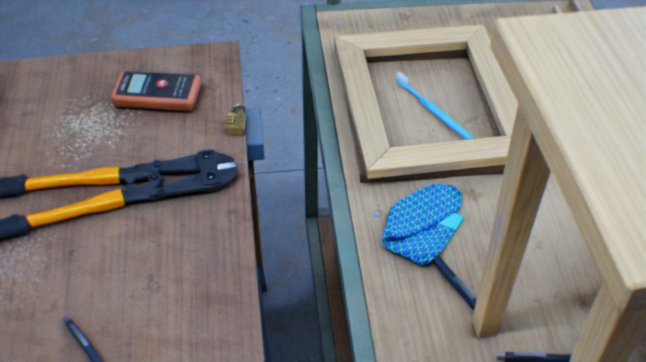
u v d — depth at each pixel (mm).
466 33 1407
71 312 1128
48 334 1103
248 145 1373
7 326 1109
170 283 1164
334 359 1674
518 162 819
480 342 1050
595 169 627
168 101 1375
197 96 1403
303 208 2227
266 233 2169
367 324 1068
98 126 1371
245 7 2815
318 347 1945
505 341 1051
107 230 1225
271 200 2244
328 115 1324
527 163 812
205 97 1420
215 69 1469
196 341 1102
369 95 1299
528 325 1067
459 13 1508
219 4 2826
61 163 1315
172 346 1096
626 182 618
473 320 1062
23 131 1363
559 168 651
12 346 1088
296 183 2285
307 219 1916
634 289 557
